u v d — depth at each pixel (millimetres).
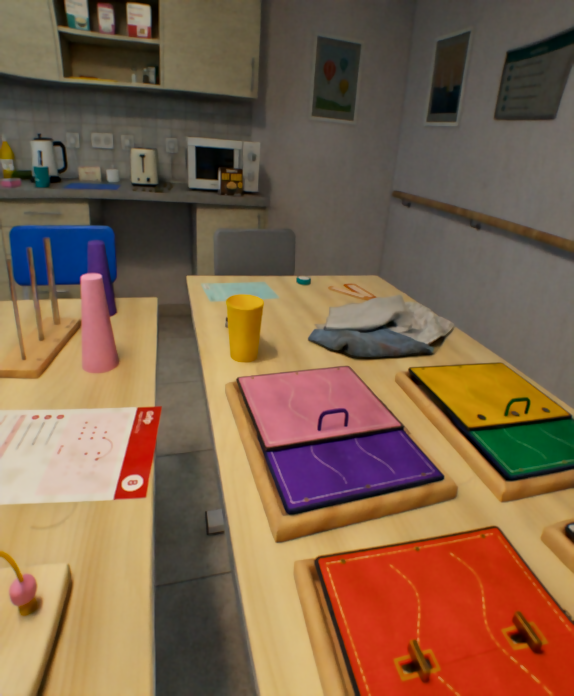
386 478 516
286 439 557
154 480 611
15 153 2563
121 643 406
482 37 2337
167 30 2314
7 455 620
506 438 613
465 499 534
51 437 668
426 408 693
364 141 3199
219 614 1245
